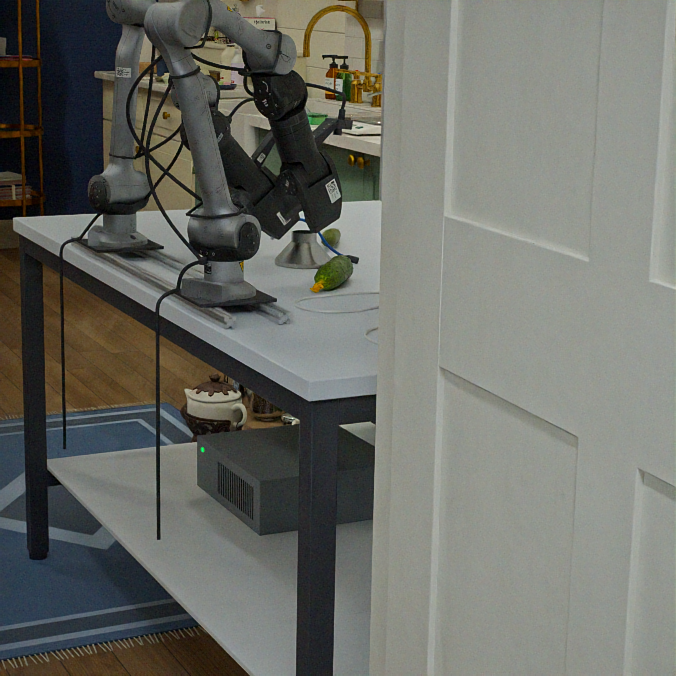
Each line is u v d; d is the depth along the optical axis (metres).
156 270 2.915
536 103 1.519
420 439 1.794
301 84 2.602
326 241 3.010
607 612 1.449
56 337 5.906
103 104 7.267
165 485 3.484
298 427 3.538
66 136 7.809
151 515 3.289
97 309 6.414
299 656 2.271
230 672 3.093
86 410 4.916
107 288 2.954
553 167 1.498
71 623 3.303
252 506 3.200
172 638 3.246
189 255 3.079
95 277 2.984
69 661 3.127
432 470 1.771
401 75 1.838
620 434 1.408
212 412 4.500
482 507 1.682
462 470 1.720
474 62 1.629
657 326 1.343
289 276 2.885
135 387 5.215
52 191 7.839
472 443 1.693
